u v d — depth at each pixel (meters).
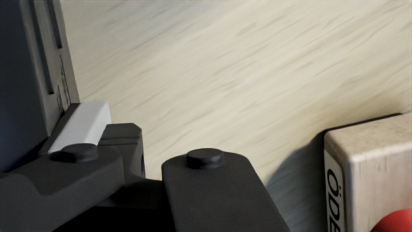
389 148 0.204
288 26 0.206
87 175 0.113
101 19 0.192
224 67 0.205
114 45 0.196
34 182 0.112
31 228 0.103
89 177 0.113
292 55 0.209
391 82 0.220
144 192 0.120
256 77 0.209
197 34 0.200
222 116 0.211
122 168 0.121
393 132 0.210
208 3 0.198
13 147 0.137
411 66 0.220
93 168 0.116
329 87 0.216
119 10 0.192
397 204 0.211
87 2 0.190
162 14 0.196
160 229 0.113
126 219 0.115
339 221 0.215
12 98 0.135
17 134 0.137
